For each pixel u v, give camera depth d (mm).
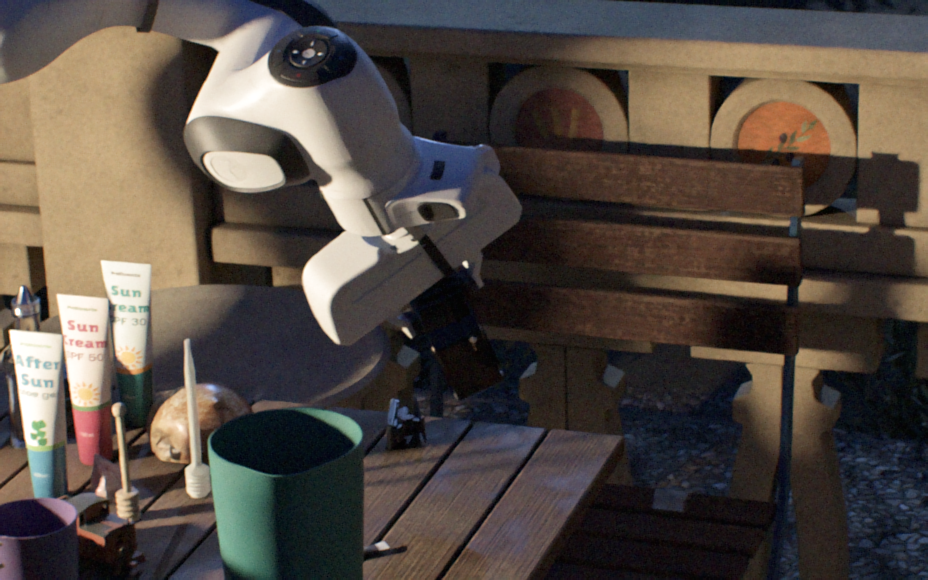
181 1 2215
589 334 2929
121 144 3109
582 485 2356
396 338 3207
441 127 3042
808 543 3092
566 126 2998
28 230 3228
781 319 2846
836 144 2899
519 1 3049
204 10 2220
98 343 2391
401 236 2240
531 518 2296
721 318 2869
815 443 3044
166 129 3083
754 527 2886
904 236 2898
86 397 2406
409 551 2243
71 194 3155
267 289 3069
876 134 2880
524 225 2921
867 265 2924
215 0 2219
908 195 2893
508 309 2952
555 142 3009
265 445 2054
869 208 2913
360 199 2168
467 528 2282
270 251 3131
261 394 2940
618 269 2902
